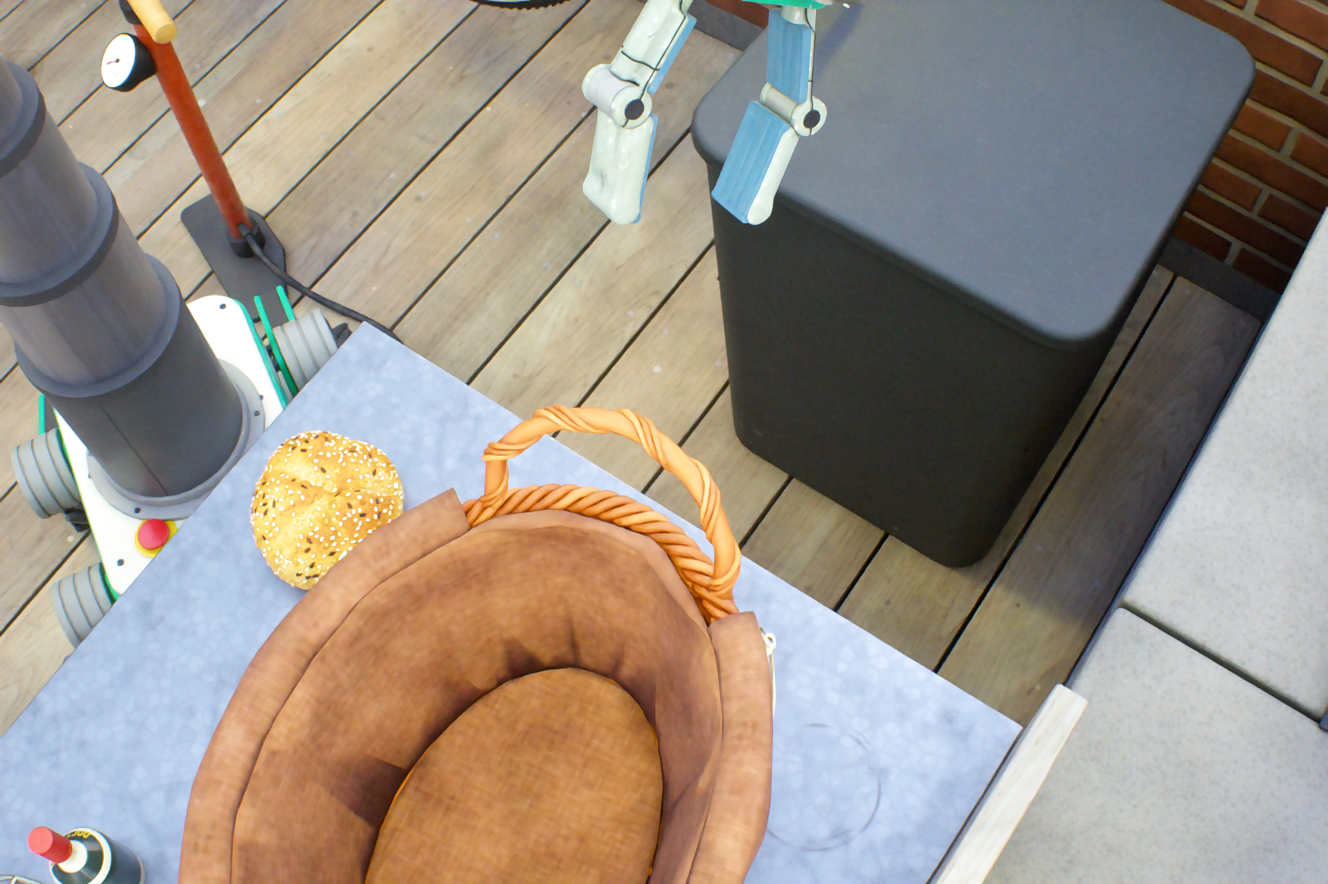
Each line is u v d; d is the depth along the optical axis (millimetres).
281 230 2081
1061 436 1882
